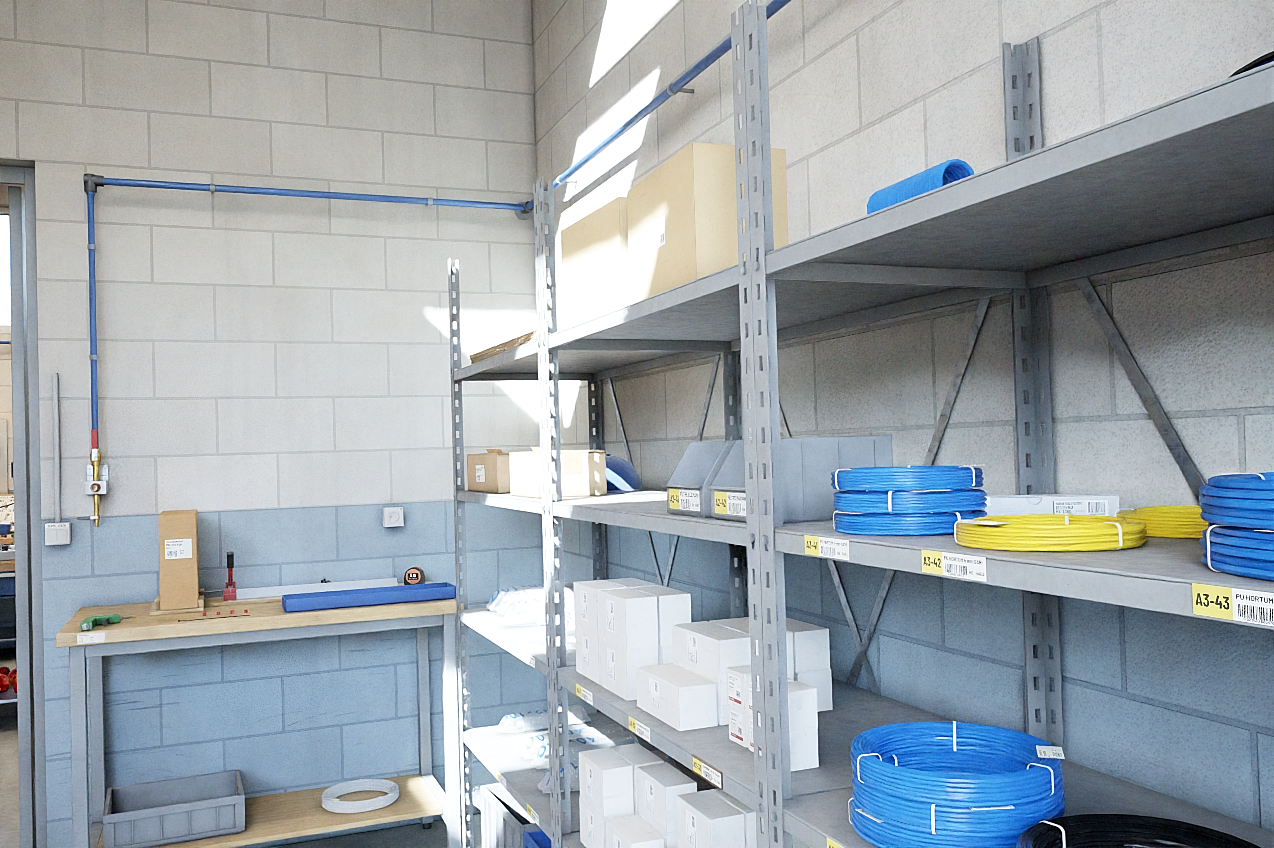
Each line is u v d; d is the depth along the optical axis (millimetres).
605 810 2186
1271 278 1276
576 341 2408
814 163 2232
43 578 3443
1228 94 776
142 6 3605
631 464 3232
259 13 3749
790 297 1838
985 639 1764
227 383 3673
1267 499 791
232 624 3108
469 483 3217
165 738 3566
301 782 3727
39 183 3472
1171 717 1422
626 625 2042
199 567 3621
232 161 3700
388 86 3914
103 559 3511
